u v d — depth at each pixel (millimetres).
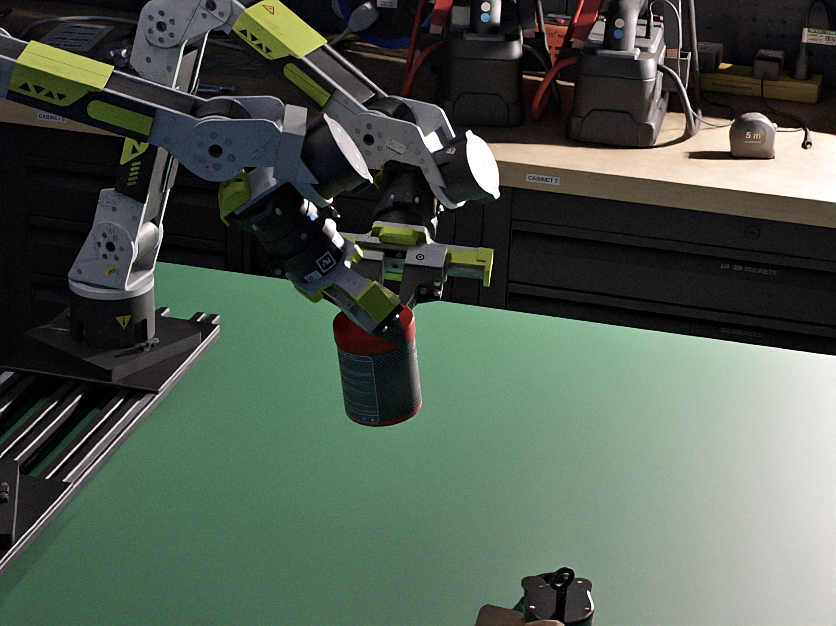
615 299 2771
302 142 1549
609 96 2778
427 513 1837
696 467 1948
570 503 1867
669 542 1803
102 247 2004
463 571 1739
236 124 1542
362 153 1844
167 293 2321
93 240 2005
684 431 2024
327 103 1844
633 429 2024
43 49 1572
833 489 1915
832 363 2203
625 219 2718
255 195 1579
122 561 1733
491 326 2265
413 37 3074
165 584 1699
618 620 1672
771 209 2636
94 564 1726
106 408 1955
